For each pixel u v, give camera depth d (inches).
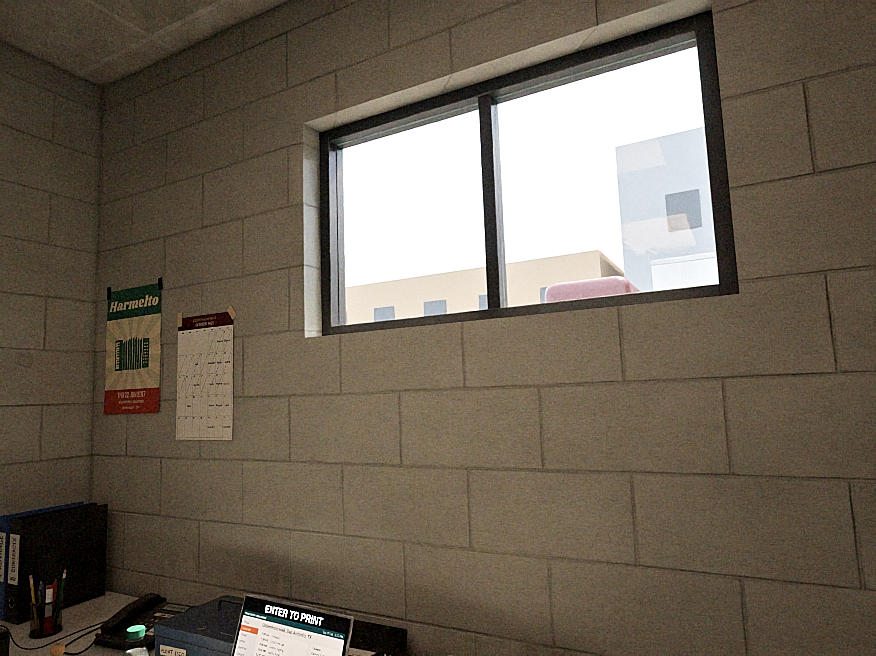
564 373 54.05
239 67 79.35
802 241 45.75
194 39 83.21
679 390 49.16
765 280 46.76
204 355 77.66
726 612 46.13
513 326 56.89
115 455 85.33
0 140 80.95
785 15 47.66
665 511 48.89
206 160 81.04
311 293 71.47
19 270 81.68
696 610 47.16
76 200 89.64
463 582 57.17
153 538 79.76
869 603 41.87
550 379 54.64
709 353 48.28
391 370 63.31
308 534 66.91
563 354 54.24
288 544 68.21
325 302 72.63
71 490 85.34
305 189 72.15
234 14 78.14
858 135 44.55
